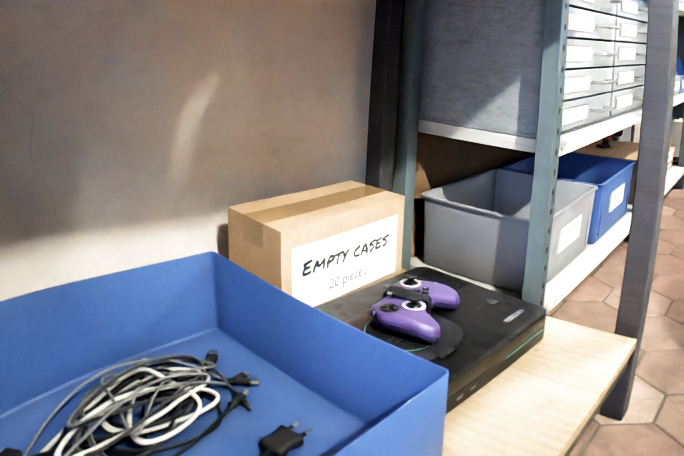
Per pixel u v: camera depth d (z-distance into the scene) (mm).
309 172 975
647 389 802
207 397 503
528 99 1035
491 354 609
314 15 986
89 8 634
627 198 1568
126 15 682
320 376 545
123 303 545
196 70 780
